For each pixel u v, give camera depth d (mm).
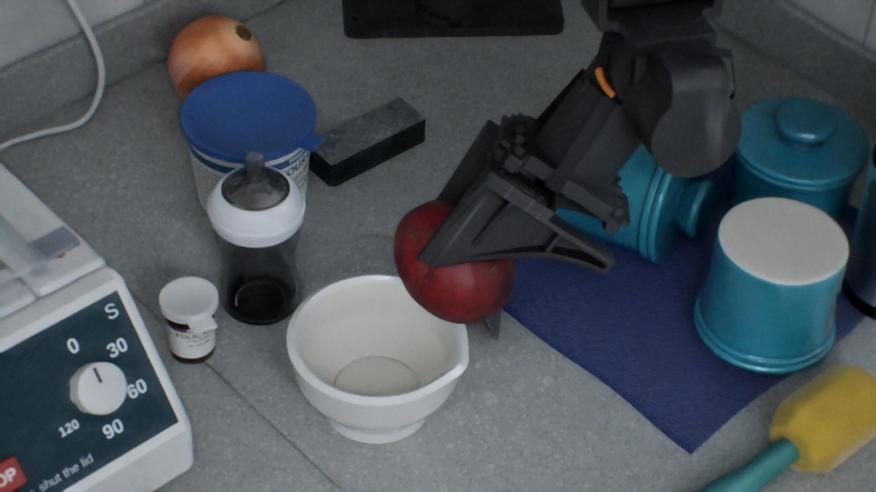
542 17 1694
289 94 1486
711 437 1354
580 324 1429
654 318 1437
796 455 1306
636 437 1351
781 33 1652
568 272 1470
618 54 1158
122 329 1239
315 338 1350
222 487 1305
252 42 1560
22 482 1197
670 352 1412
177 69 1555
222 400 1362
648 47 1103
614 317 1436
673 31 1123
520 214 1179
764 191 1448
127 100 1604
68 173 1534
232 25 1556
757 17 1666
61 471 1214
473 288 1208
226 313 1426
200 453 1326
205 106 1471
